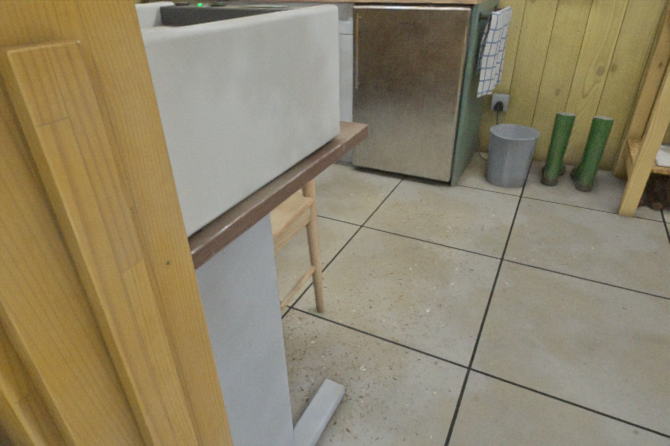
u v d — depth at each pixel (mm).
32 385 228
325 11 628
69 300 221
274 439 849
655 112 1752
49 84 179
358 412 1130
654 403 1138
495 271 1640
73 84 187
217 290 582
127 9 215
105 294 226
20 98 173
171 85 408
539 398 1157
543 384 1196
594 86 2263
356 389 1192
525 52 2334
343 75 2264
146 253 260
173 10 749
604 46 2167
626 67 2165
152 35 384
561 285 1562
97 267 218
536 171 2426
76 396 237
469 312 1449
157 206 260
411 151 2244
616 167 2336
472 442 1054
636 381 1199
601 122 2021
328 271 1659
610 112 2284
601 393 1167
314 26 610
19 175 187
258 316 693
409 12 1940
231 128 498
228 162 506
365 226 1943
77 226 203
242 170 533
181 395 300
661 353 1283
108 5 206
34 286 203
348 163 2572
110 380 256
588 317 1419
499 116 2544
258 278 668
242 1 2332
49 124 182
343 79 2275
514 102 2472
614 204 2079
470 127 2324
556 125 2122
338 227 1939
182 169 444
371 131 2295
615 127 2305
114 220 221
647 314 1426
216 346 607
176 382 292
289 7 677
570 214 2003
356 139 791
